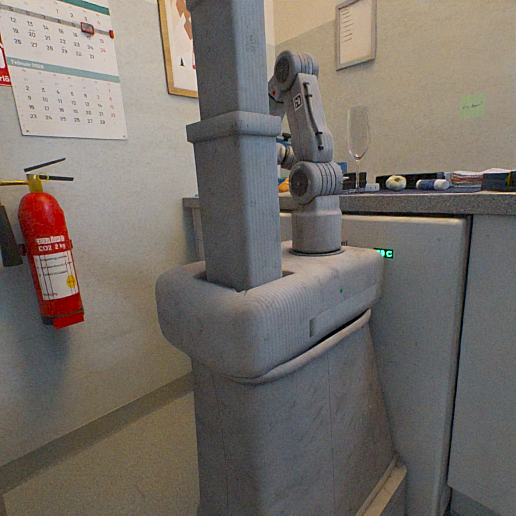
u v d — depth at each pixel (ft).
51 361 3.701
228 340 1.596
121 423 4.381
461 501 2.989
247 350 1.578
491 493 2.574
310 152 2.133
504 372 2.333
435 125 3.994
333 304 2.018
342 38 4.560
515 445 2.382
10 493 3.544
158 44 4.065
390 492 2.541
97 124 3.695
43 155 3.394
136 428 4.406
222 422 1.938
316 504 2.020
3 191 3.207
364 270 2.242
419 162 4.209
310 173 2.109
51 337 3.669
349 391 2.191
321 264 2.040
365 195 2.652
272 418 1.757
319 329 1.927
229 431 1.902
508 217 2.128
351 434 2.243
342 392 2.126
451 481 2.787
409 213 2.583
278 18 5.227
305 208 2.256
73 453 3.992
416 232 2.363
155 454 3.958
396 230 2.463
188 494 3.419
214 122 1.578
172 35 4.158
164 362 4.727
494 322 2.311
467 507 2.961
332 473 2.109
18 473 3.613
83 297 3.847
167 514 3.222
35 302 3.517
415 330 2.523
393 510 2.584
